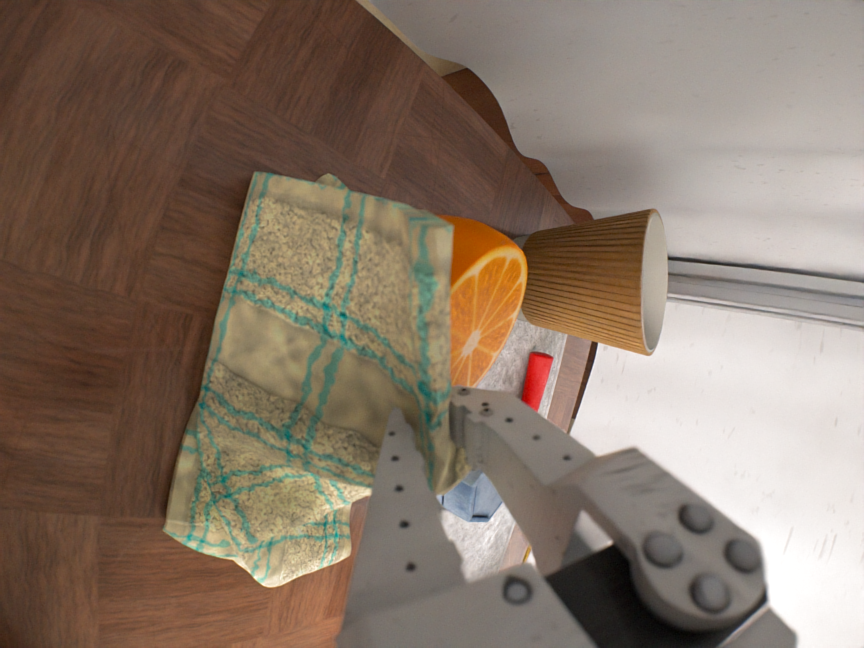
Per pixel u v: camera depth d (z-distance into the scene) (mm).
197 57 122
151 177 121
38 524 97
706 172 242
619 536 52
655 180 277
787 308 293
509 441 88
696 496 55
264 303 131
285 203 130
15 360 92
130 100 109
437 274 79
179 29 114
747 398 348
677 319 417
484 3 158
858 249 235
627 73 192
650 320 276
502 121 813
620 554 54
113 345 120
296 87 157
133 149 114
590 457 79
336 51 167
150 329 130
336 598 219
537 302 268
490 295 161
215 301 149
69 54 88
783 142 166
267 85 147
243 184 149
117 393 122
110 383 120
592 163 296
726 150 206
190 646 145
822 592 224
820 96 131
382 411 117
